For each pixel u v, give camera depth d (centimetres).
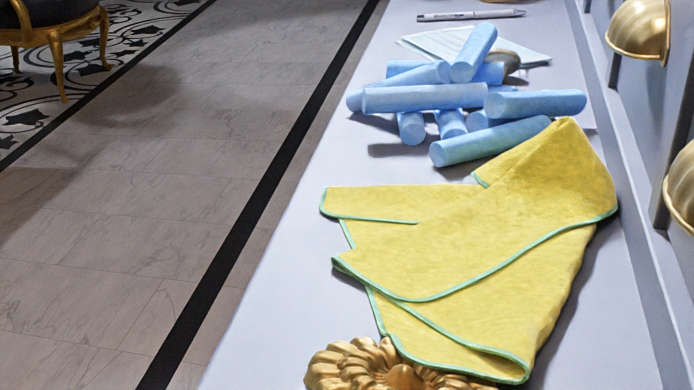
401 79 75.5
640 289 47.5
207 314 189.6
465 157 66.7
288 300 52.6
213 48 404.0
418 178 66.2
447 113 72.3
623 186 55.7
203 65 378.9
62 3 339.2
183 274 207.7
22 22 334.9
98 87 369.7
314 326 49.6
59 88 353.5
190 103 331.2
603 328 45.7
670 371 39.5
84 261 221.2
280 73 351.4
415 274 52.3
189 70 374.6
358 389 41.9
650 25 52.5
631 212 52.3
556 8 106.4
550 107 68.8
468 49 73.3
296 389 44.5
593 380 42.0
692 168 34.2
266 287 54.3
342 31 400.0
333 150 73.8
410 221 59.1
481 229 56.0
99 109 340.3
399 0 122.0
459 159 66.7
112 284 208.0
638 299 47.6
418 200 61.2
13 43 351.3
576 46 90.3
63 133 318.9
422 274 52.1
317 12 442.5
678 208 34.5
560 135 58.0
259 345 48.6
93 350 182.7
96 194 261.0
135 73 382.3
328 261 56.3
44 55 438.3
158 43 428.2
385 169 68.6
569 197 56.0
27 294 209.3
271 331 49.7
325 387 42.6
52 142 311.2
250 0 493.3
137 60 403.0
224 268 207.6
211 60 384.8
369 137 75.4
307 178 69.1
